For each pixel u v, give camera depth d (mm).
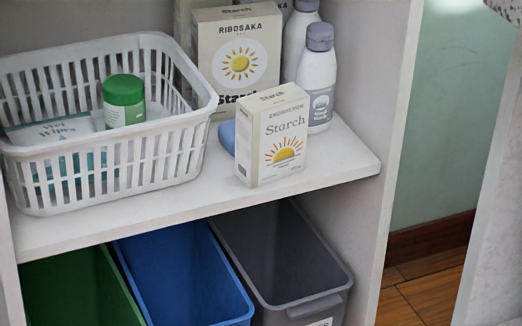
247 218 1491
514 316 963
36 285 1384
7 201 1085
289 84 1110
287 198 1455
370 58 1147
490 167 828
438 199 1724
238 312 1307
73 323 1458
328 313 1318
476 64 1564
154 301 1504
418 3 1038
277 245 1532
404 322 1644
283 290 1548
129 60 1268
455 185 1721
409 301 1687
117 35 1191
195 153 1098
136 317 1239
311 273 1429
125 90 1151
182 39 1222
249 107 1065
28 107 1244
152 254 1448
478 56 1555
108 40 1181
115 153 1162
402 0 1048
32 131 1133
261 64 1206
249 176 1110
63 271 1393
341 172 1157
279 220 1502
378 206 1214
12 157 995
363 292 1315
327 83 1180
